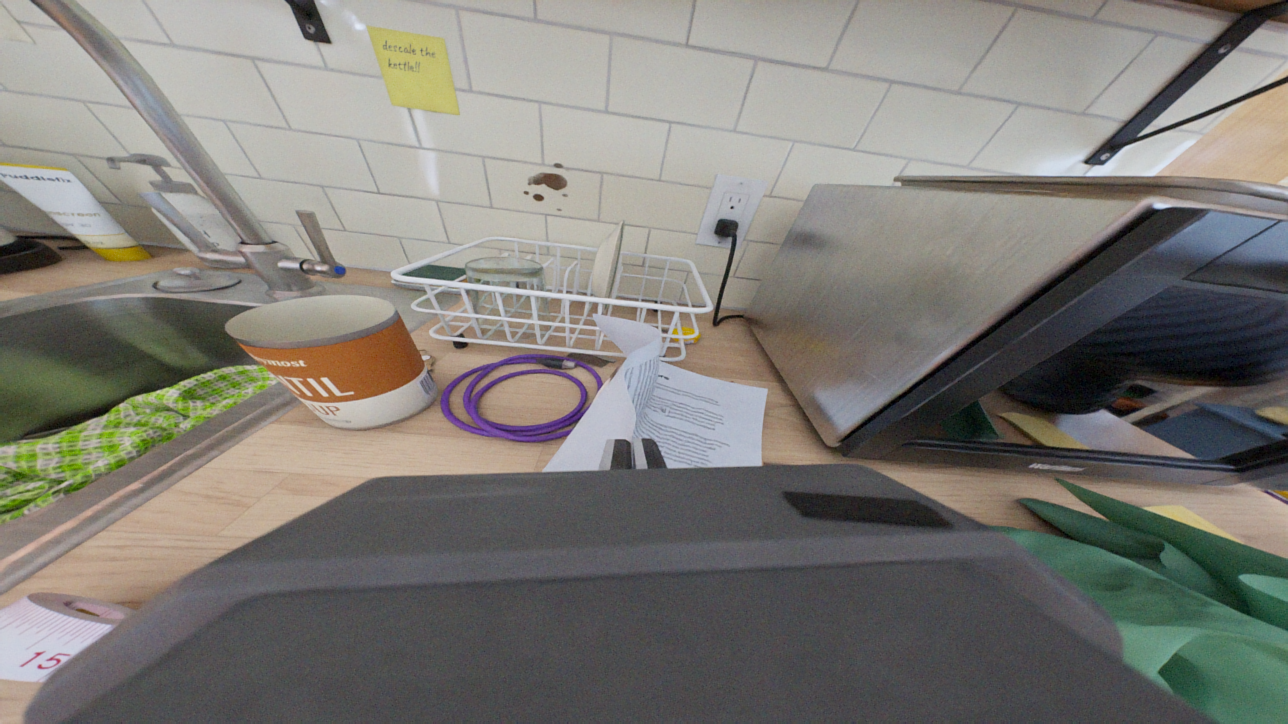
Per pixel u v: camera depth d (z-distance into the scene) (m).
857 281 0.247
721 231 0.415
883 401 0.204
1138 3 0.282
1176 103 0.332
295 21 0.302
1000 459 0.231
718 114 0.347
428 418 0.242
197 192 0.421
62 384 0.320
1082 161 0.372
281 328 0.200
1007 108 0.338
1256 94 0.276
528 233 0.453
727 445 0.254
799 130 0.356
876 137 0.360
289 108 0.352
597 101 0.341
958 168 0.381
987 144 0.362
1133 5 0.283
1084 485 0.265
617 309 0.481
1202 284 0.124
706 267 0.488
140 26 0.306
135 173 0.405
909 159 0.375
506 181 0.403
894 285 0.211
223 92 0.343
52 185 0.360
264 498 0.175
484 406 0.261
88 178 0.411
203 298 0.355
